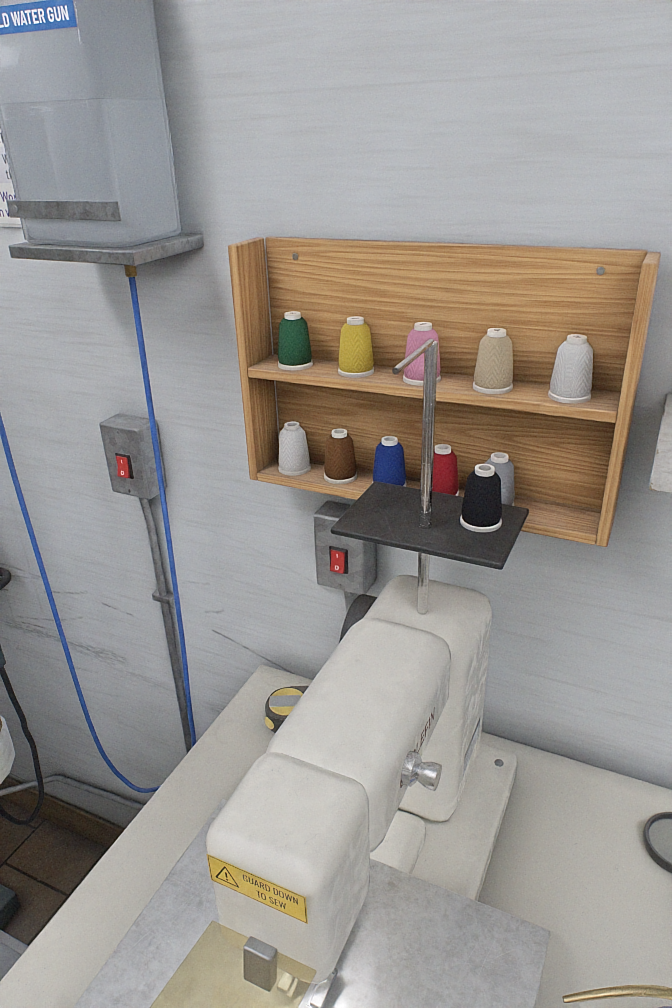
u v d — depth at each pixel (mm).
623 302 708
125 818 1647
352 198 791
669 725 912
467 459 857
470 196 737
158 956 688
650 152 654
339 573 980
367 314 831
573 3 631
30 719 1635
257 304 856
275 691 1061
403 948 688
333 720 607
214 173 849
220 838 509
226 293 914
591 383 722
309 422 932
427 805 817
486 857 808
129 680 1393
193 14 777
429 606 794
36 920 1582
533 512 811
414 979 663
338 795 533
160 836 890
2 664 1273
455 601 801
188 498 1105
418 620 772
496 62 675
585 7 628
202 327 953
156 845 879
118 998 656
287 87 768
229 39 772
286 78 765
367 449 912
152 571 1219
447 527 732
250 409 885
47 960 762
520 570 907
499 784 889
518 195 717
